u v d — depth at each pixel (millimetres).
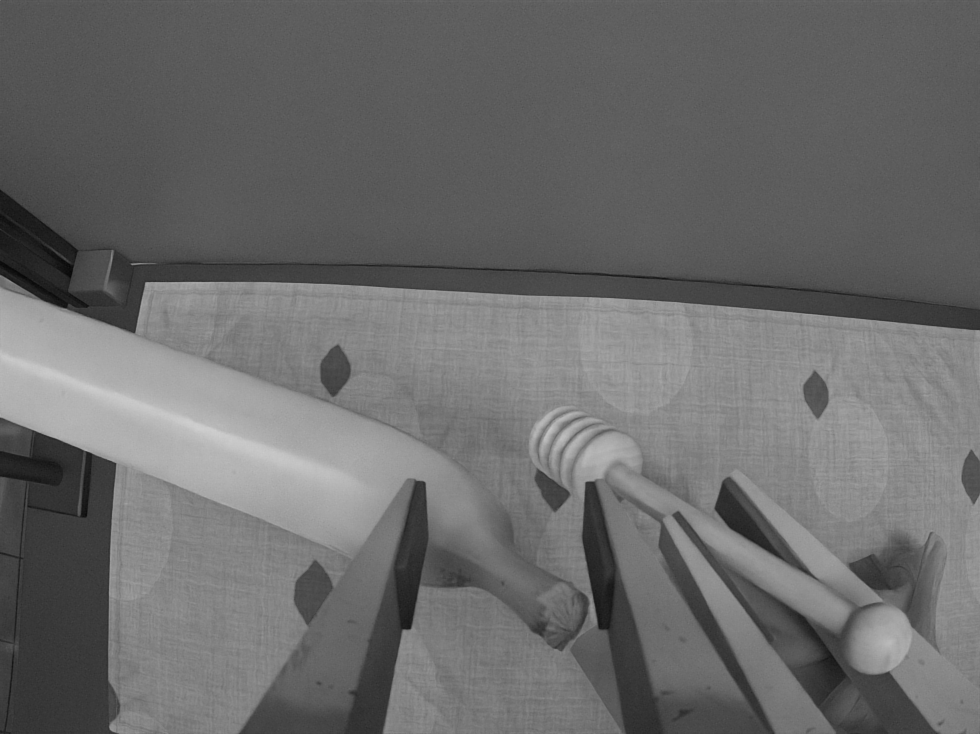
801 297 478
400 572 109
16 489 1196
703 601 113
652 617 91
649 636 87
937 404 456
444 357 465
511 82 273
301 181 363
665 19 226
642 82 266
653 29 232
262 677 410
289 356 465
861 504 438
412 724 404
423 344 467
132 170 342
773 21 217
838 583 106
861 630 87
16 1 203
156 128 302
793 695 96
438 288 479
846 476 444
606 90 274
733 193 352
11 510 1184
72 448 436
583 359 465
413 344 467
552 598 118
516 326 471
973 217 334
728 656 108
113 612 417
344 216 407
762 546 120
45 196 365
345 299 476
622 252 442
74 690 401
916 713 89
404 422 454
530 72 266
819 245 404
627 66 257
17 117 277
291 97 284
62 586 421
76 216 397
